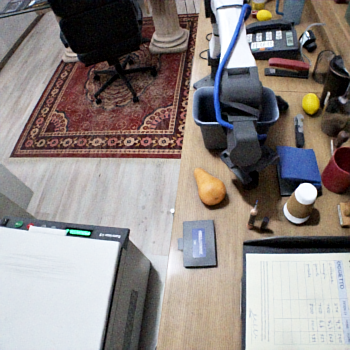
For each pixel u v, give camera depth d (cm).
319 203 64.1
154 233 161.9
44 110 236.0
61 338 52.9
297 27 103.9
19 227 72.7
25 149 214.0
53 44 302.8
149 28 283.2
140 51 260.4
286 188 66.4
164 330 54.7
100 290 57.5
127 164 190.6
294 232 61.5
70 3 136.9
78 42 162.2
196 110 67.5
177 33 244.0
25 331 54.4
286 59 85.4
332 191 64.6
